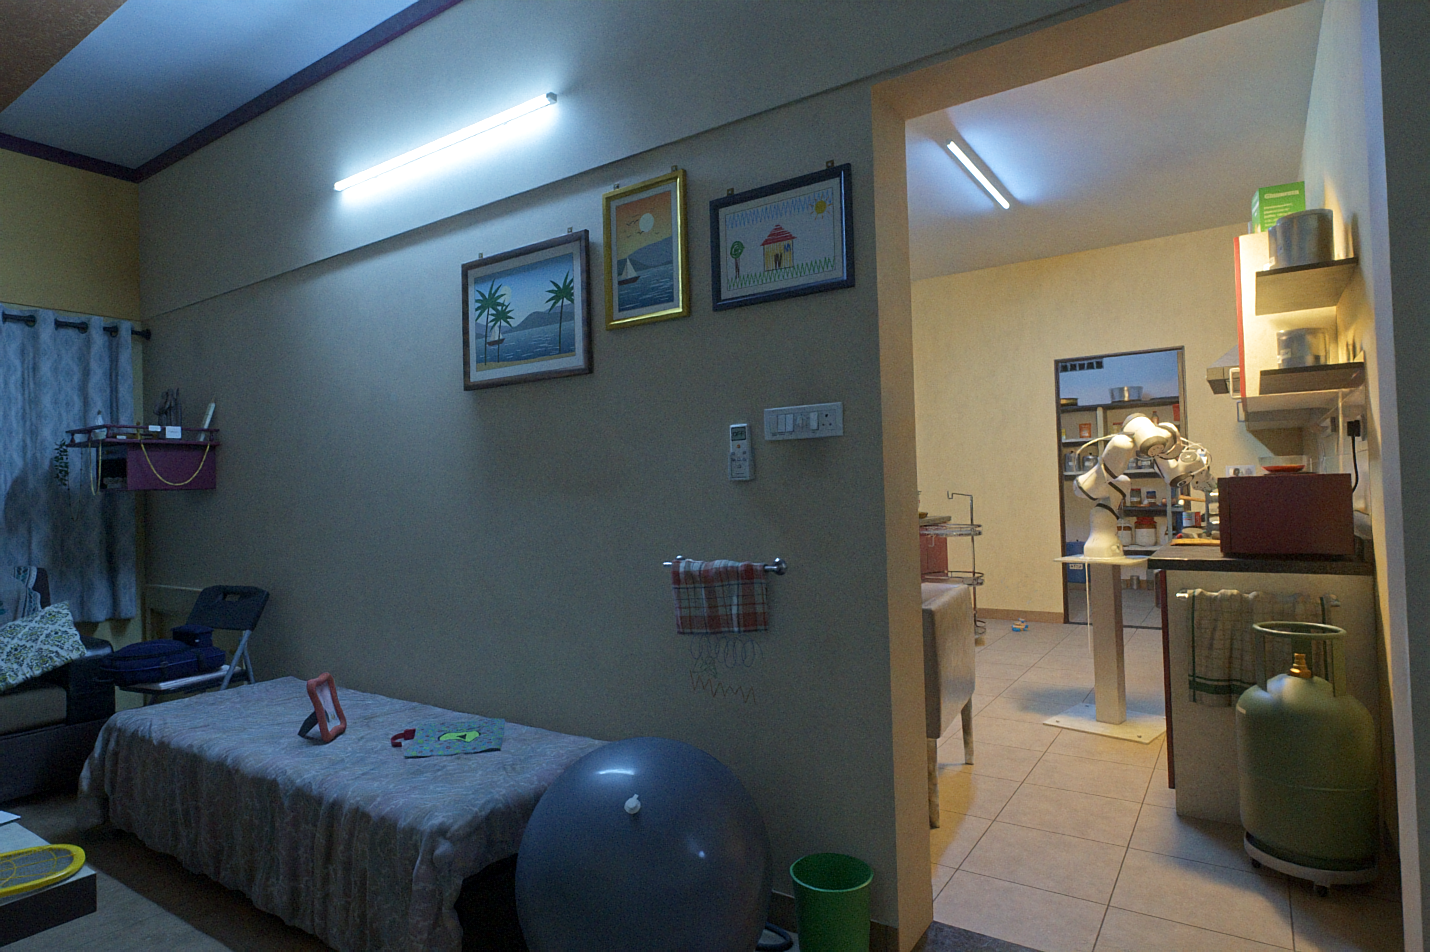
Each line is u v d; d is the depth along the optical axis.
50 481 3.798
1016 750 3.370
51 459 3.805
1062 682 4.482
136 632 4.182
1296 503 2.575
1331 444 3.492
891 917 1.898
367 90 3.079
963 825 2.646
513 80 2.619
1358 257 2.438
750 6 2.108
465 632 2.769
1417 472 1.369
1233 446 5.690
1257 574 2.559
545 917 1.573
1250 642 2.477
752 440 2.117
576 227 2.477
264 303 3.537
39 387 3.784
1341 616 2.440
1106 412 8.376
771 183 2.086
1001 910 2.114
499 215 2.675
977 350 6.702
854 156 1.955
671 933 1.519
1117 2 1.630
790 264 2.037
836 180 1.965
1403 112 1.380
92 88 3.400
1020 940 1.973
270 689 3.079
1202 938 1.959
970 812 2.749
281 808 2.090
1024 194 4.975
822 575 2.001
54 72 3.267
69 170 4.004
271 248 3.479
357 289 3.137
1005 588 6.571
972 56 1.812
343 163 3.170
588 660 2.445
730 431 2.126
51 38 3.010
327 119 3.235
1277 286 2.712
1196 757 2.652
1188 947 1.924
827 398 1.994
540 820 1.691
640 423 2.332
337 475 3.212
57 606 3.318
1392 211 1.388
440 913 1.755
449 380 2.820
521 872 1.669
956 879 2.287
